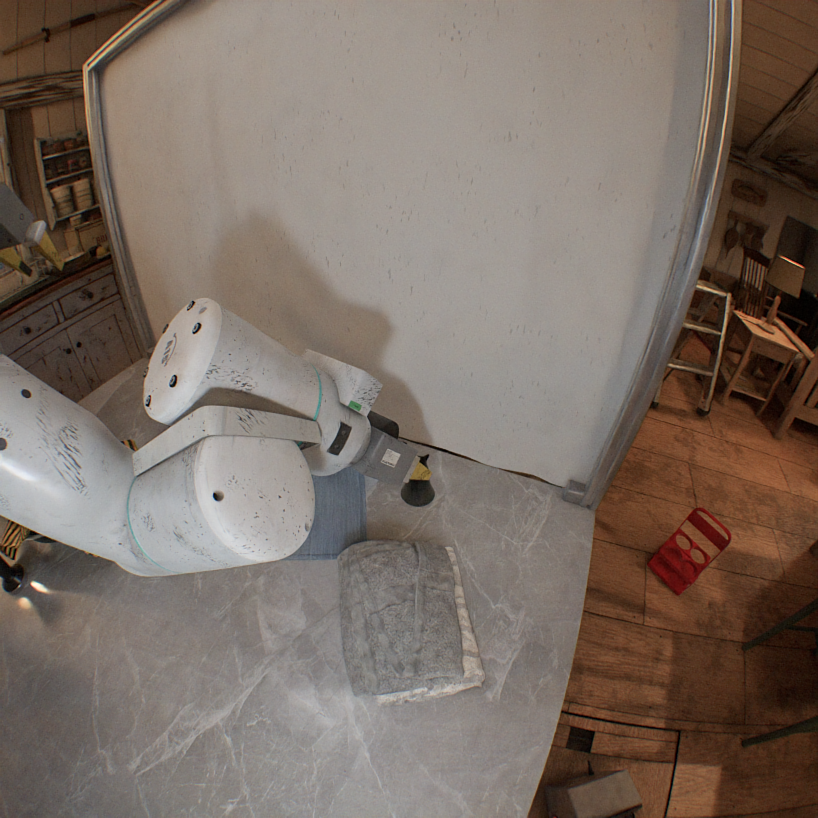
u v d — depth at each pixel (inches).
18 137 35.71
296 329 25.44
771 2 26.41
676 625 38.27
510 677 14.04
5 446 5.35
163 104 18.08
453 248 17.97
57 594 14.21
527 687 13.58
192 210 22.92
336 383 13.32
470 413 23.51
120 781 7.61
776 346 65.00
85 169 53.50
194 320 8.70
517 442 23.21
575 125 12.16
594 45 9.58
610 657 36.36
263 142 17.91
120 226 27.87
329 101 15.26
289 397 10.75
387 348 23.16
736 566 43.91
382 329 22.47
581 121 11.95
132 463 9.62
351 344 24.39
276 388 10.29
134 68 16.58
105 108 19.71
